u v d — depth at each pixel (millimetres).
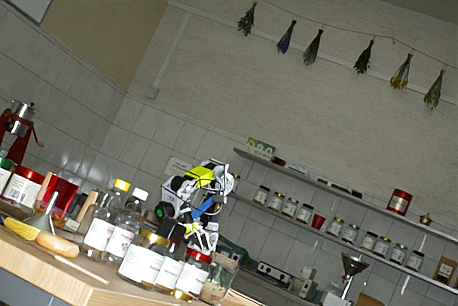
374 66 6395
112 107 6870
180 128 6759
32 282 1346
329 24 6586
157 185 6701
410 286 5931
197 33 6917
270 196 6397
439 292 5863
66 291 1324
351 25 6529
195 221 2863
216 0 6937
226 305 2229
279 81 6599
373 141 6259
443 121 6138
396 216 5858
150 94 6863
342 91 6424
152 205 6673
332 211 6226
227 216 6463
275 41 6675
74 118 6431
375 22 6476
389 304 5945
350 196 5988
